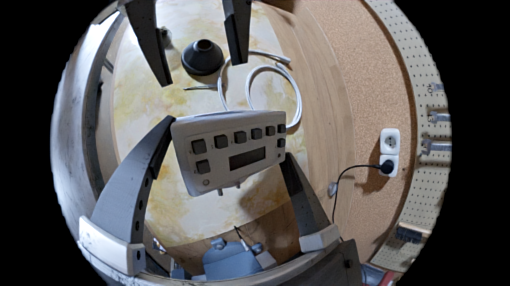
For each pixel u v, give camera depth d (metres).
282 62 0.257
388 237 0.139
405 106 0.126
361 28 0.141
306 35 0.314
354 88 0.271
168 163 0.167
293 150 0.272
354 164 0.319
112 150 0.630
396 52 0.083
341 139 0.353
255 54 0.226
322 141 0.327
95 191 0.079
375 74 0.186
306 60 0.301
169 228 0.161
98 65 0.070
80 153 0.057
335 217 0.412
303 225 0.059
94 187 0.079
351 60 0.239
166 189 0.165
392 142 0.177
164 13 0.122
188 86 0.176
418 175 0.088
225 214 0.209
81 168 0.057
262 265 0.170
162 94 0.158
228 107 0.207
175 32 0.149
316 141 0.313
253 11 0.219
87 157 0.075
